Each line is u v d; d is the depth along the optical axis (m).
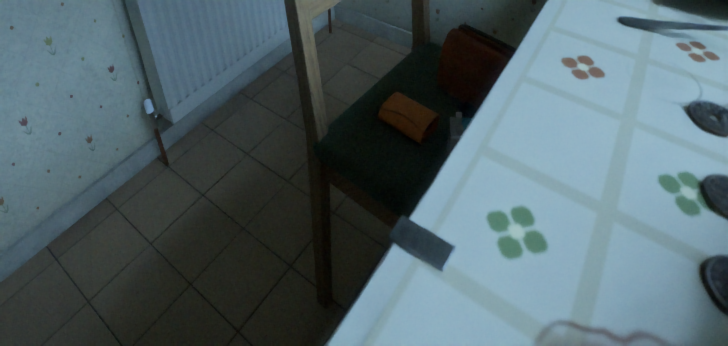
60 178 1.219
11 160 1.094
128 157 1.385
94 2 1.164
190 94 1.398
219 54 1.454
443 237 0.235
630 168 0.268
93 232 1.260
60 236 1.250
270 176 1.408
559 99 0.318
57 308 1.091
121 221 1.287
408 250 0.230
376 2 1.953
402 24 1.917
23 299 1.109
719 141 0.284
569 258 0.224
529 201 0.251
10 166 1.096
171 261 1.189
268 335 1.041
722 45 0.371
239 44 1.518
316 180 0.845
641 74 0.340
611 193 0.254
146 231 1.261
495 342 0.194
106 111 1.284
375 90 0.886
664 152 0.277
